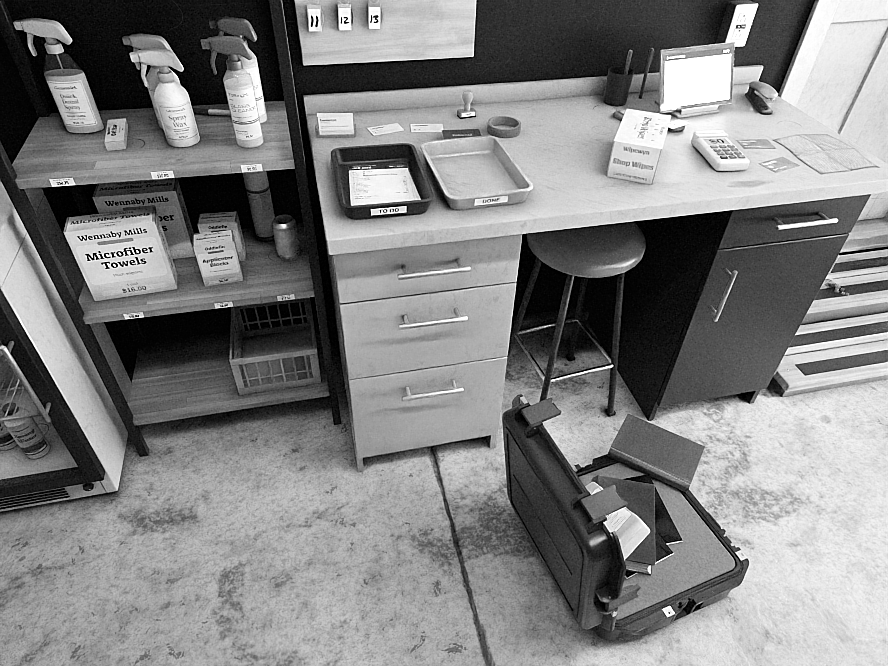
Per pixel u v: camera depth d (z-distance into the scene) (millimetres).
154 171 1393
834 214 1652
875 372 2217
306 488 1892
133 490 1874
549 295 2409
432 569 1712
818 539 1816
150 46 1432
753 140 1679
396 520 1820
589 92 1877
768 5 1850
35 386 1485
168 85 1397
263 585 1668
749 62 1956
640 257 1699
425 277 1474
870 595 1698
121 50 1540
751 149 1641
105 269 1594
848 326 2386
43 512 1814
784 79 2018
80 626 1583
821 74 2231
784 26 1905
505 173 1504
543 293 2395
